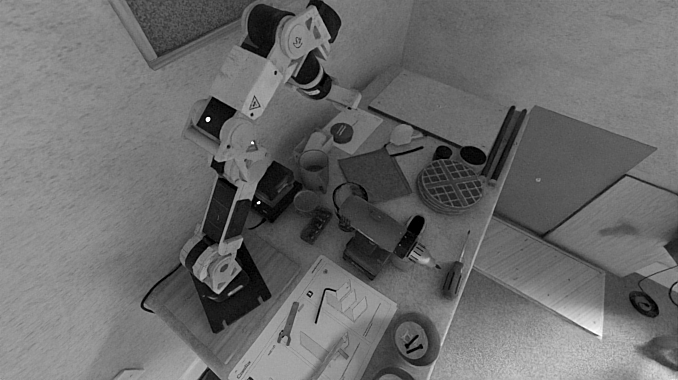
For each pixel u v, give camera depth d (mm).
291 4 572
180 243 636
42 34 296
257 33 341
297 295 579
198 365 1011
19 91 302
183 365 941
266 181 636
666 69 835
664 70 839
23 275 392
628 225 1190
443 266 628
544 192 1318
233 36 493
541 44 967
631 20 807
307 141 817
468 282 1318
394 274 614
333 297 579
